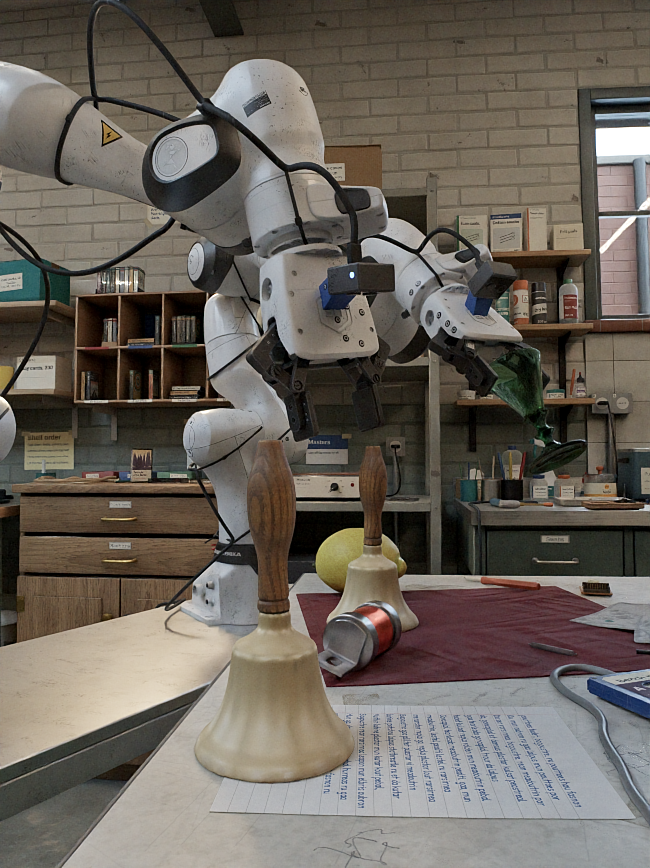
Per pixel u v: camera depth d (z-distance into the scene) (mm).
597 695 403
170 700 814
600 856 244
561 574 1839
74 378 2402
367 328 622
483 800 286
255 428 1212
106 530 2019
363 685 435
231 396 1288
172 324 2407
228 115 567
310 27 2615
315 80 2605
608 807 278
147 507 2009
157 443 2607
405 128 2557
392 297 933
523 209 2493
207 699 411
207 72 2657
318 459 2532
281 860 244
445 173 2531
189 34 2668
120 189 769
